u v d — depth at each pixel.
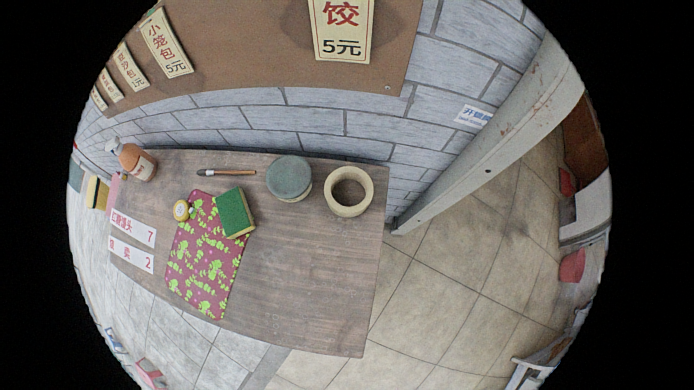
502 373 1.026
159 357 1.098
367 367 1.141
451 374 1.088
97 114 0.336
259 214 0.544
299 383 1.117
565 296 1.115
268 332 0.480
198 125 0.503
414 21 0.189
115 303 1.186
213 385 1.079
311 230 0.533
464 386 1.045
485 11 0.137
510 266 1.244
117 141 0.372
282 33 0.231
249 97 0.394
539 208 1.325
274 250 0.525
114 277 1.253
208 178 0.569
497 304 1.190
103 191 1.175
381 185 0.553
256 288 0.505
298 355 1.168
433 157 0.525
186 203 0.536
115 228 0.543
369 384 1.108
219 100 0.402
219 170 0.563
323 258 0.519
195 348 1.156
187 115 0.454
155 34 0.162
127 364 0.940
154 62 0.237
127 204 0.562
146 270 0.510
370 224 0.533
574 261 0.965
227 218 0.511
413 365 1.130
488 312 1.182
